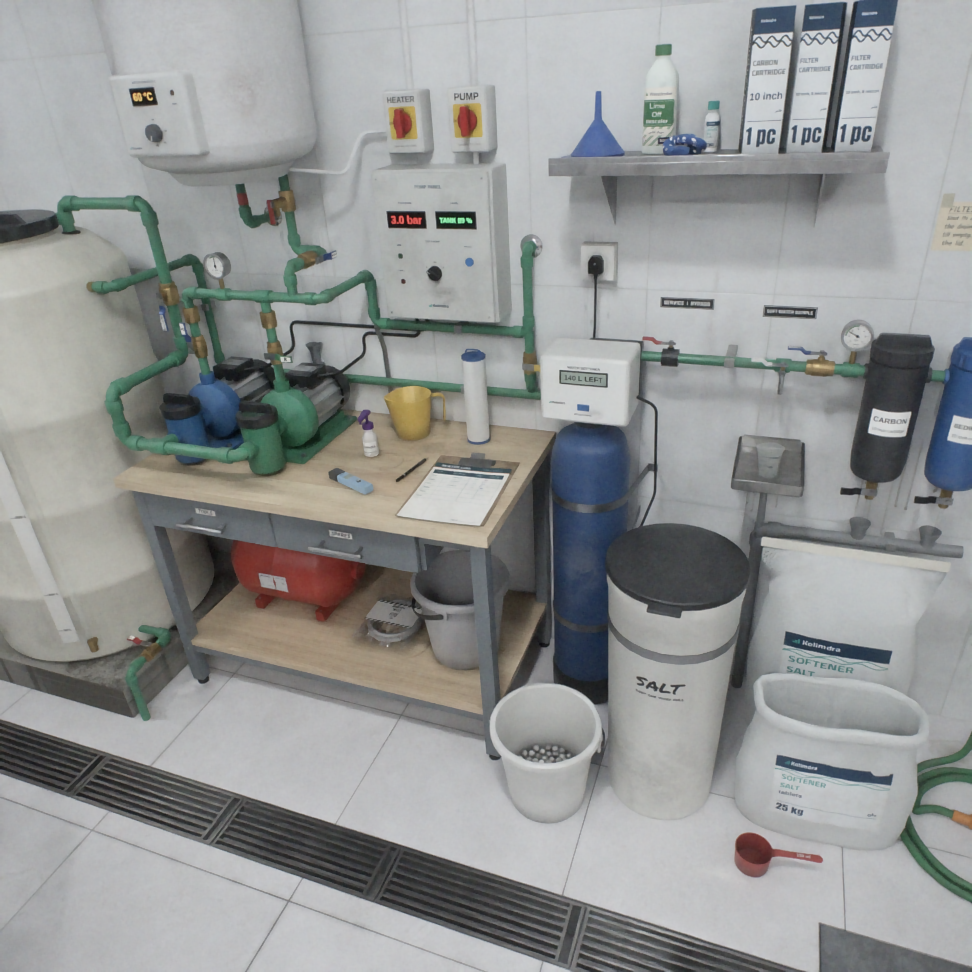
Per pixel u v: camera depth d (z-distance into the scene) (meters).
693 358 1.829
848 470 1.933
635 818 1.948
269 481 2.008
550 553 2.395
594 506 1.944
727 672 1.746
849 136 1.509
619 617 1.699
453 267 1.912
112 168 2.274
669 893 1.770
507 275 1.975
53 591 2.253
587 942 1.816
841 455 1.920
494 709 1.952
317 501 1.901
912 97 1.521
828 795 1.768
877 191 1.620
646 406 2.042
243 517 2.006
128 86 1.610
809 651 1.943
